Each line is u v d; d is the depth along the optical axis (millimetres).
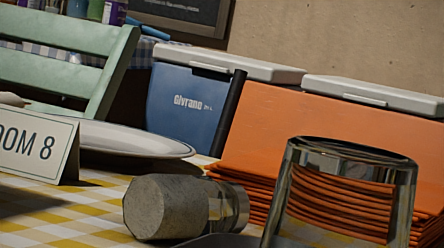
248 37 3577
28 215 723
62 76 1666
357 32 3434
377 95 3004
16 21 1731
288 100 1624
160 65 3240
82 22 1701
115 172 949
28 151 854
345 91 3039
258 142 1627
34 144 855
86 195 825
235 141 1642
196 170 1046
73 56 2929
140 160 979
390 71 3396
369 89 3015
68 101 3704
